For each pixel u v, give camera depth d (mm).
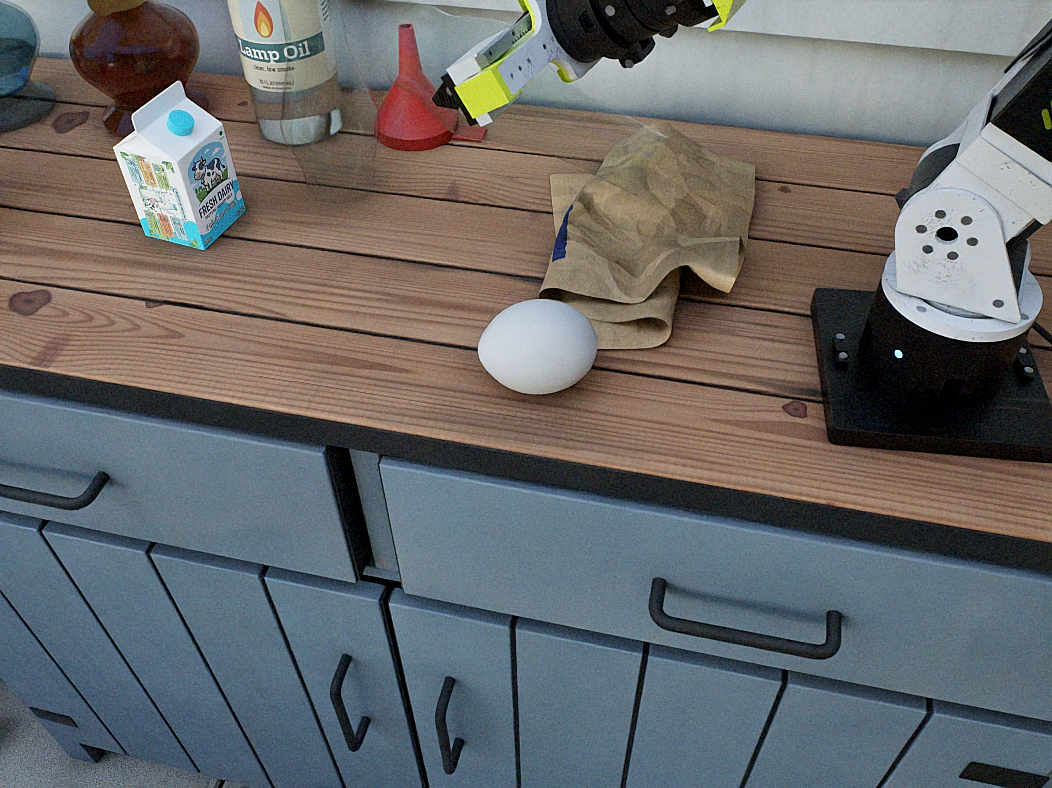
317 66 809
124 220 778
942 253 529
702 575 632
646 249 716
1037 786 727
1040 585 558
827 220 761
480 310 688
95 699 1104
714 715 770
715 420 607
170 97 703
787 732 762
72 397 665
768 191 792
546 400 622
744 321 675
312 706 966
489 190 799
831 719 730
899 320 567
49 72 970
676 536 608
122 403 656
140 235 762
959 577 571
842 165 819
